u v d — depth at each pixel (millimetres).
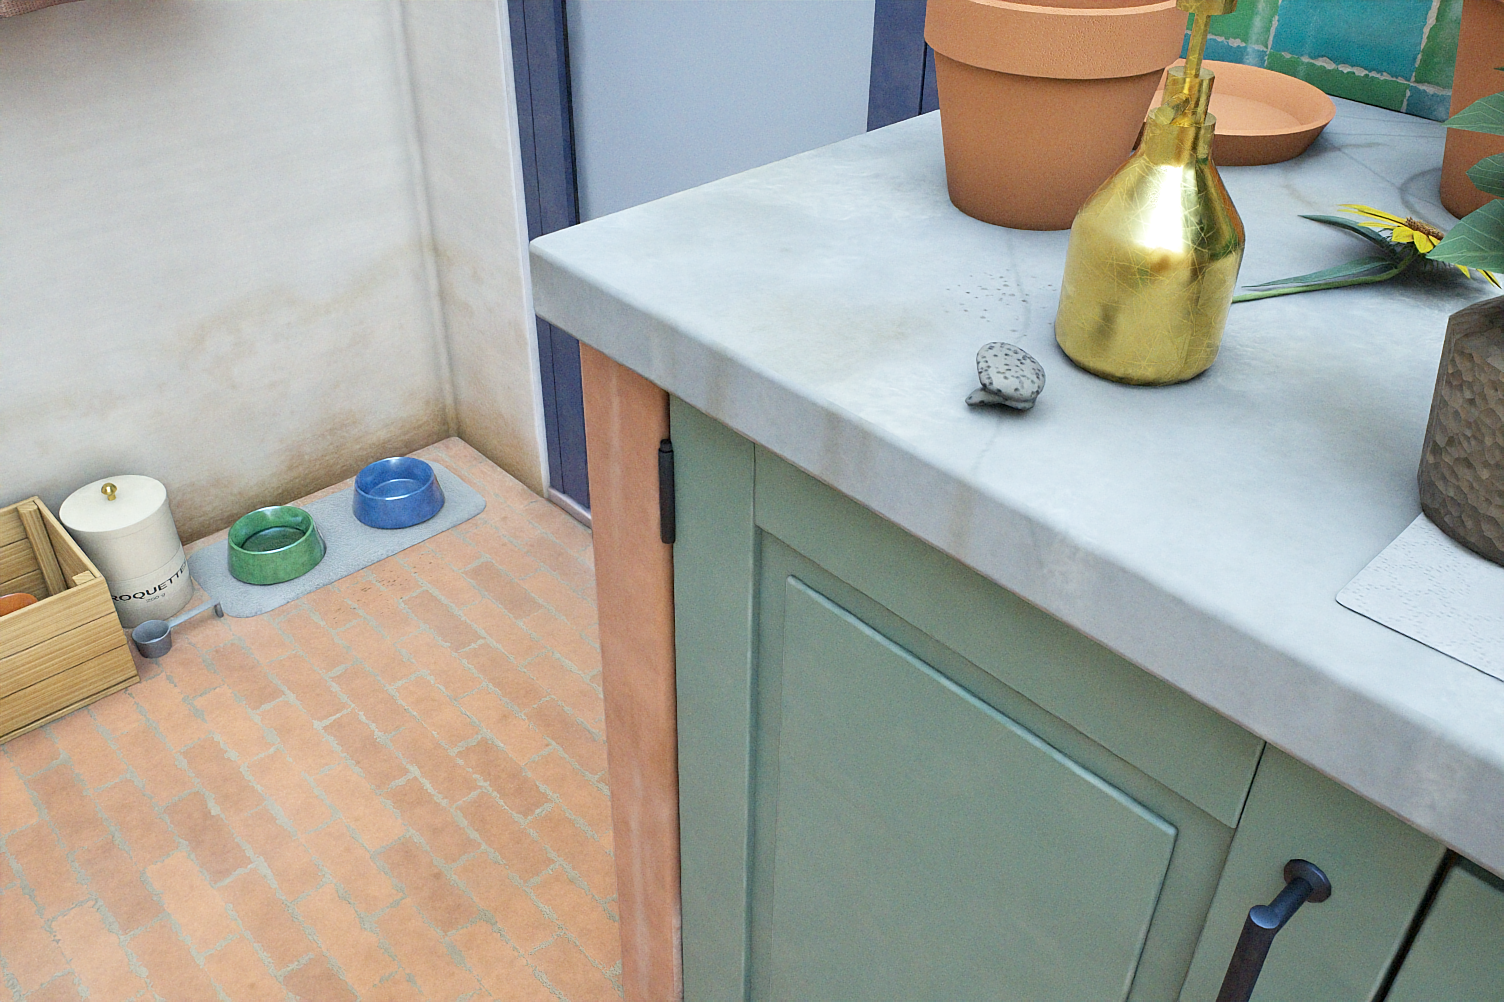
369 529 1922
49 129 1531
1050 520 462
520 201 1729
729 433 634
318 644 1719
